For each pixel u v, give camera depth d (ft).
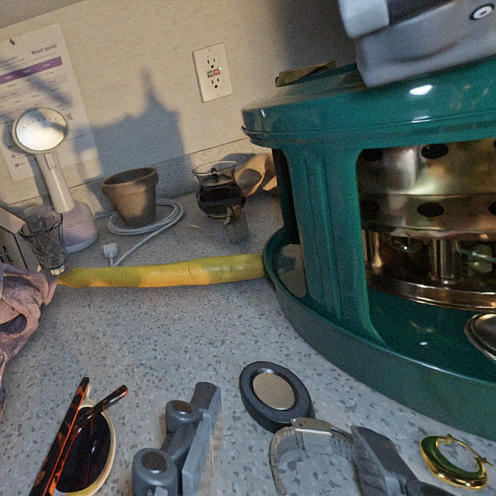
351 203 0.444
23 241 1.350
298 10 1.719
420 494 0.272
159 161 1.948
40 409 0.679
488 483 0.374
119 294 1.038
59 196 1.555
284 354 0.637
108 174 1.977
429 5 0.186
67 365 0.786
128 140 1.920
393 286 0.534
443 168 0.419
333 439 0.445
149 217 1.601
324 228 0.495
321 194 0.479
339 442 0.446
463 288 0.473
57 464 0.508
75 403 0.603
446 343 0.446
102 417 0.597
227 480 0.459
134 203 1.538
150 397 0.630
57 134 1.387
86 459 0.539
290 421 0.486
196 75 1.814
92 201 1.970
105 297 1.045
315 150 0.466
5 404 0.720
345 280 0.494
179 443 0.334
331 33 1.743
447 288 0.479
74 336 0.891
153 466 0.288
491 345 0.408
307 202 0.513
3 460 0.590
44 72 1.805
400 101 0.351
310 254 0.546
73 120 1.866
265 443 0.491
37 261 1.432
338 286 0.514
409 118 0.351
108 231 1.681
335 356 0.568
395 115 0.359
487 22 0.206
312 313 0.567
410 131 0.353
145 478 0.276
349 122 0.401
